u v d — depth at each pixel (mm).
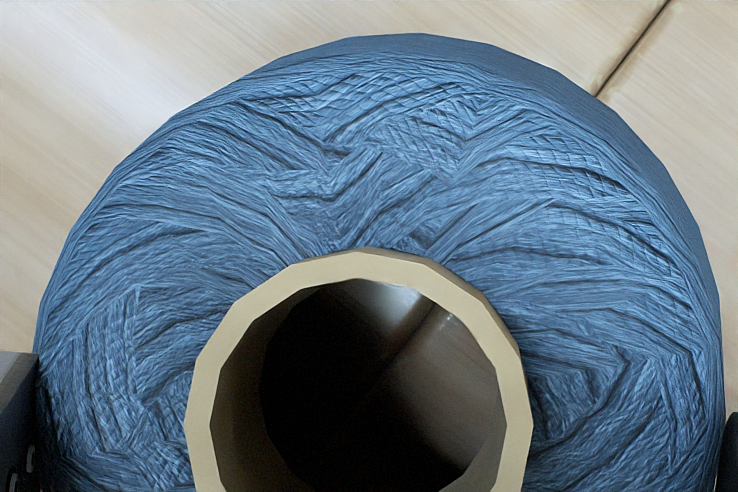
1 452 143
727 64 283
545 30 284
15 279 287
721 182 282
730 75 283
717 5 283
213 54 286
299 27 285
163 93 286
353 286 284
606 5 284
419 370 284
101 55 287
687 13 283
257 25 286
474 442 283
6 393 146
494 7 284
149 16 286
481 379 283
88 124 286
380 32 285
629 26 283
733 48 283
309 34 285
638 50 284
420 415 284
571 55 284
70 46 287
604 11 284
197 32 286
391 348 285
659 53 283
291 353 285
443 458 283
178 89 286
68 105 287
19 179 287
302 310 285
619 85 284
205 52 286
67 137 287
